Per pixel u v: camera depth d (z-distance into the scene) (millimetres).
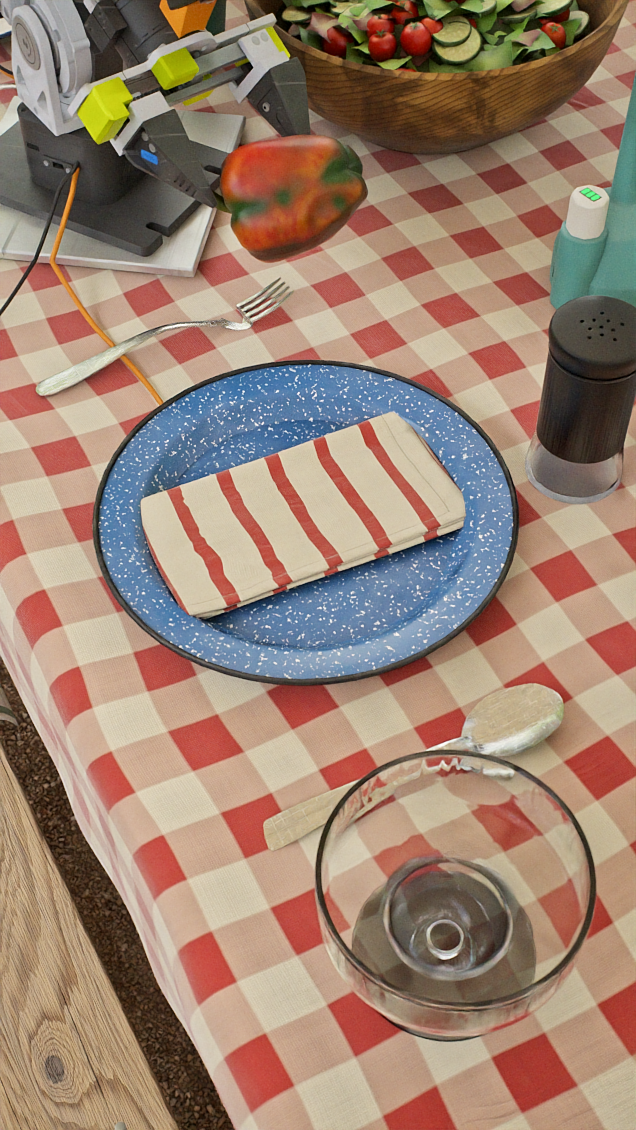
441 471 854
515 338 949
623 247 920
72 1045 942
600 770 735
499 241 1015
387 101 970
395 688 769
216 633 772
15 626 817
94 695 763
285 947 673
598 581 815
